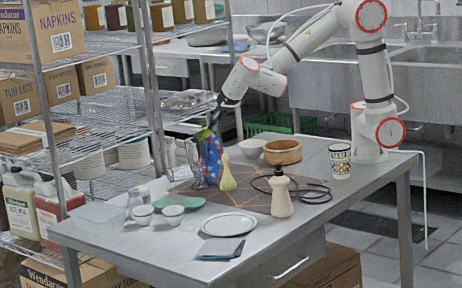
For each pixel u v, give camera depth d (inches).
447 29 177.93
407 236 114.99
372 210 171.80
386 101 102.62
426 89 157.42
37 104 131.30
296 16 206.69
